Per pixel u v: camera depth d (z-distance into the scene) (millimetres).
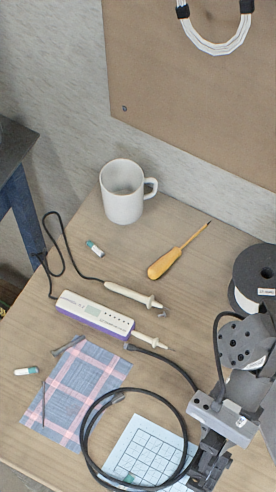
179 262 1107
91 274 1097
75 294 1057
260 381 756
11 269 1854
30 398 1026
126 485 958
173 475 979
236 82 842
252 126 891
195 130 953
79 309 1047
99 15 888
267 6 734
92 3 877
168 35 835
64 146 1187
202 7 776
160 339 1061
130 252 1112
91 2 877
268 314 710
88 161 1189
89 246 1106
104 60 952
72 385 1032
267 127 879
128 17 844
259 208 1058
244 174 981
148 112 972
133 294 1067
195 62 848
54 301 1080
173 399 1029
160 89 920
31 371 1030
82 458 996
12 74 1089
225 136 933
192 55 841
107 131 1086
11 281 1940
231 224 1133
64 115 1109
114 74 941
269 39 766
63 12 917
